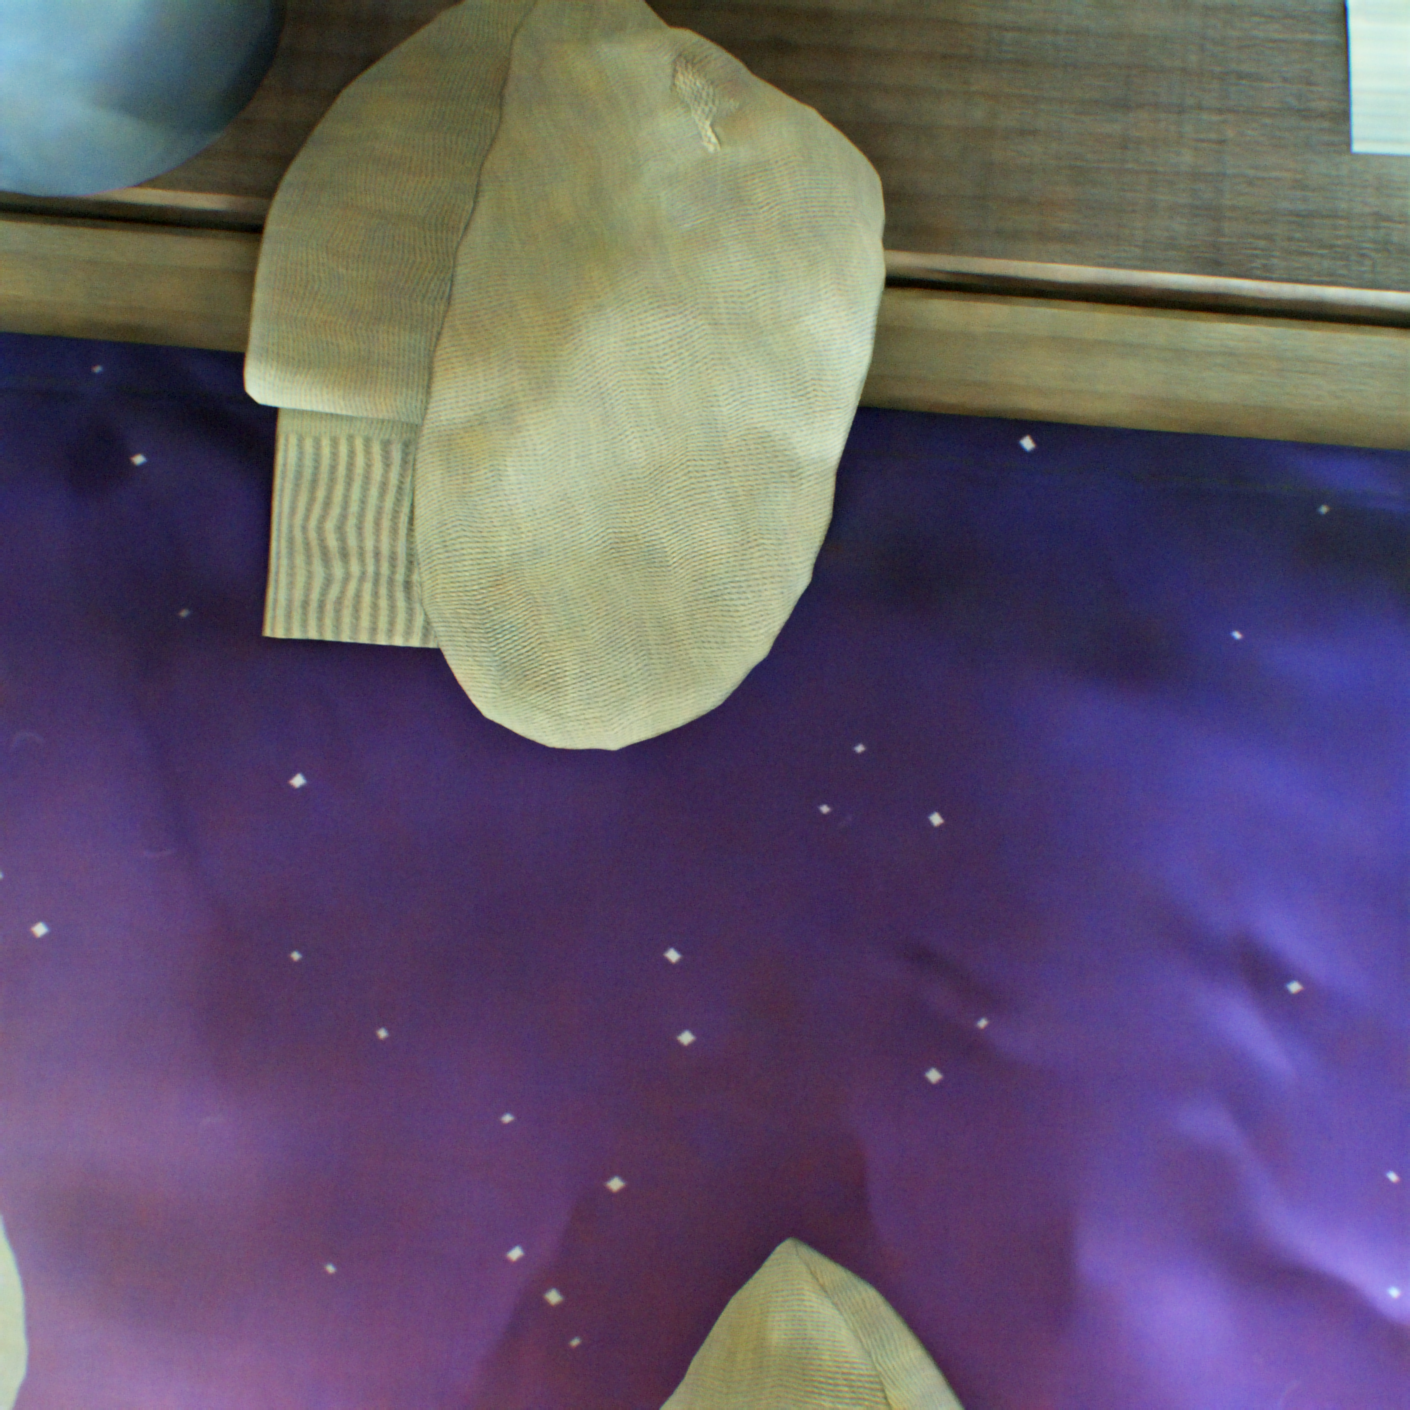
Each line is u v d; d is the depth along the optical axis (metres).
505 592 0.531
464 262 0.531
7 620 0.536
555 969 0.517
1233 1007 0.513
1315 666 0.530
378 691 0.531
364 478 0.540
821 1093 0.510
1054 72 0.564
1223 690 0.529
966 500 0.540
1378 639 0.531
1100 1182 0.505
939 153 0.560
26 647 0.535
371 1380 0.498
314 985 0.517
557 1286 0.502
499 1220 0.505
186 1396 0.498
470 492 0.532
